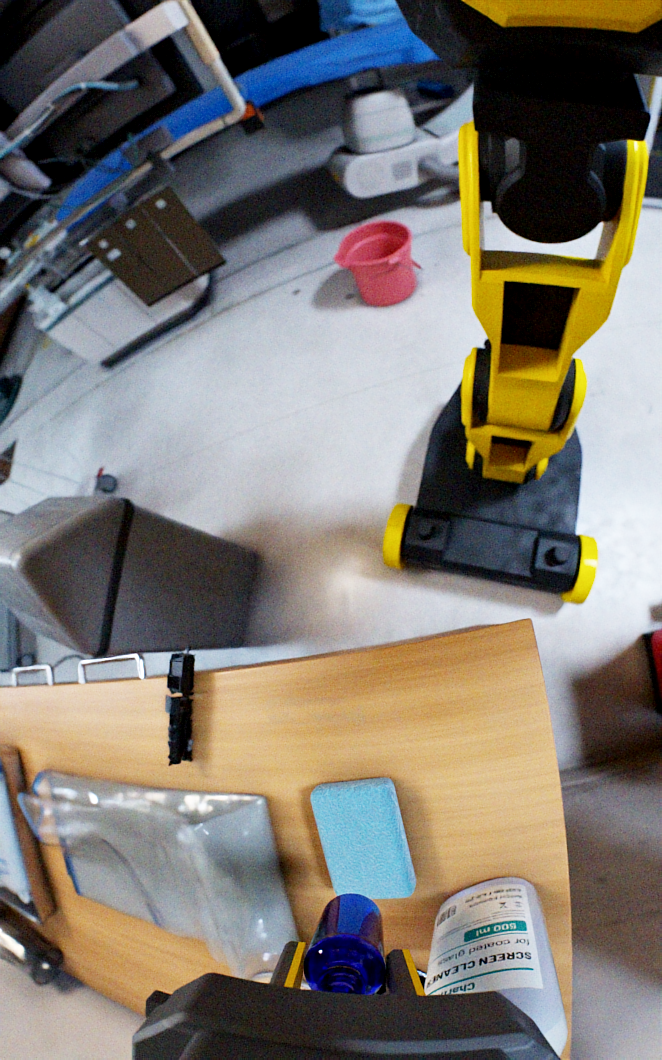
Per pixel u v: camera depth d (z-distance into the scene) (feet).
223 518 4.749
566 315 1.224
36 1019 0.681
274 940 0.816
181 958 0.880
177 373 5.694
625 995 0.688
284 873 0.858
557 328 1.316
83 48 0.935
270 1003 0.206
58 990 0.896
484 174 0.794
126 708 1.122
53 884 1.117
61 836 1.138
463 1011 0.198
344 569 4.111
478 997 0.216
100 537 2.362
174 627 3.169
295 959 0.333
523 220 0.852
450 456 3.412
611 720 2.979
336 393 4.595
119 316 5.281
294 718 0.941
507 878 0.684
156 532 2.884
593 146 0.524
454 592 3.708
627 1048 0.473
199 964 0.858
